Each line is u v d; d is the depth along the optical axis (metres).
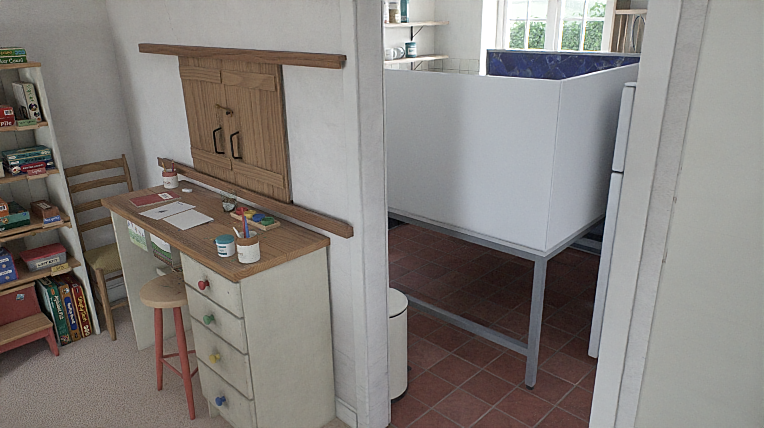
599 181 2.689
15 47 2.739
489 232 2.582
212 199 2.715
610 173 2.777
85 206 3.295
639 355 1.414
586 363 2.888
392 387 2.585
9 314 2.974
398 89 2.727
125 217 2.570
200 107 2.653
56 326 3.081
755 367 0.338
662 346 0.376
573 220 2.556
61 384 2.808
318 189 2.203
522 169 2.373
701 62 0.315
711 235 0.336
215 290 2.097
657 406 0.390
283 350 2.201
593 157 2.564
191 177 2.878
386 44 4.882
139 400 2.678
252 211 2.451
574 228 2.587
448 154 2.624
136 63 3.106
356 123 1.922
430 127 2.654
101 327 3.314
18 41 2.934
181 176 3.079
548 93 2.201
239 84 2.339
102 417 2.571
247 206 2.605
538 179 2.334
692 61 1.157
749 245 0.323
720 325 0.346
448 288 3.690
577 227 2.612
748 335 0.336
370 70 1.902
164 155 3.166
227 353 2.172
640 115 1.245
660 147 1.246
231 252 2.070
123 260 2.886
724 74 0.309
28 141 3.046
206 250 2.127
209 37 2.485
